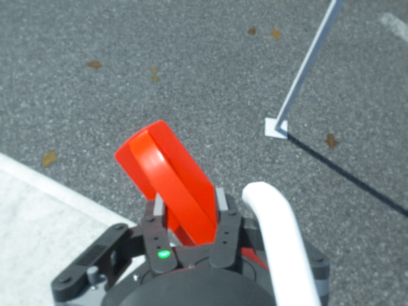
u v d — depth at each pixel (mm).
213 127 1528
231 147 1486
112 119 1485
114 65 1639
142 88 1590
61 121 1449
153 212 248
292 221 72
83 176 1337
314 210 1382
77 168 1351
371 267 1294
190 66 1696
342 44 1909
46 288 450
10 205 497
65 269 186
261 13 1963
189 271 139
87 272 184
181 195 249
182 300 125
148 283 140
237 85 1670
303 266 66
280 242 69
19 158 1344
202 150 1460
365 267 1291
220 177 1406
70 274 182
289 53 1826
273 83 1705
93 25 1754
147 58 1688
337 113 1655
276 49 1830
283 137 1540
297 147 1527
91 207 509
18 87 1509
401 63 1883
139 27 1789
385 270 1295
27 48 1625
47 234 483
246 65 1745
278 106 1634
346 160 1523
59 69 1586
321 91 1715
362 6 2099
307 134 1570
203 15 1896
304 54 1835
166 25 1821
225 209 239
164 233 203
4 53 1593
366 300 1232
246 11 1957
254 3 2000
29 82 1530
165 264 173
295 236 70
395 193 1467
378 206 1426
